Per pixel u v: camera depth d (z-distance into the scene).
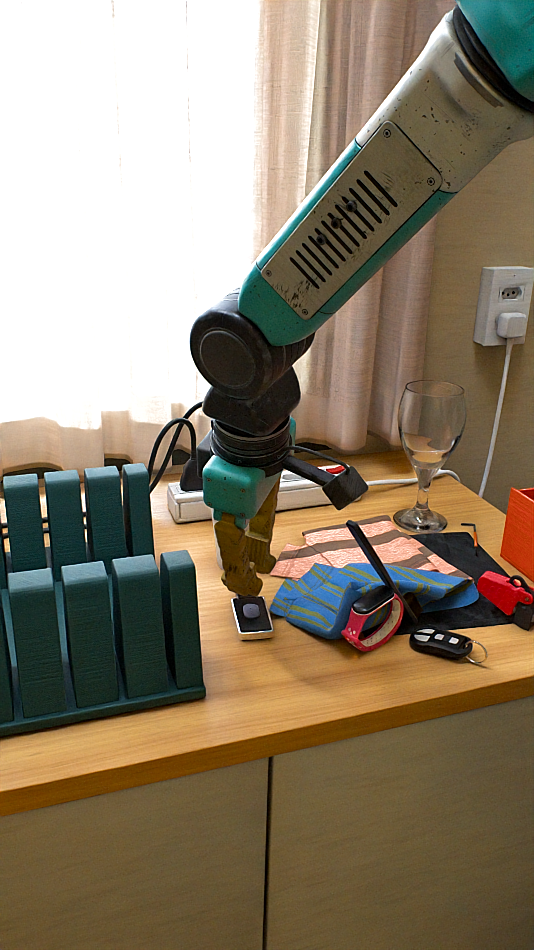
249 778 0.633
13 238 0.906
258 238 0.988
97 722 0.623
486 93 0.357
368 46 0.898
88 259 0.874
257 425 0.576
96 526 0.807
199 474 0.666
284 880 0.695
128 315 0.930
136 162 0.856
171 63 0.899
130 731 0.615
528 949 0.880
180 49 0.872
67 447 0.963
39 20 0.782
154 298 0.912
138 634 0.626
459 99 0.364
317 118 0.961
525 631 0.760
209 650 0.719
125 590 0.617
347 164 0.421
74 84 0.803
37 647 0.601
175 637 0.637
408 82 0.379
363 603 0.700
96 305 0.971
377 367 1.122
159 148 0.851
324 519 0.987
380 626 0.747
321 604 0.773
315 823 0.679
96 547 0.811
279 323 0.510
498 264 1.171
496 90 0.357
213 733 0.615
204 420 1.006
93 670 0.618
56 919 0.622
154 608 0.627
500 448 1.305
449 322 1.180
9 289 0.918
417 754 0.689
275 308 0.504
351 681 0.681
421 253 0.998
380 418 1.132
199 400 0.998
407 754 0.685
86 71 0.871
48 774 0.569
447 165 0.391
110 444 1.041
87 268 0.875
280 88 0.886
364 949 0.775
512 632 0.758
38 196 0.863
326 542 0.906
